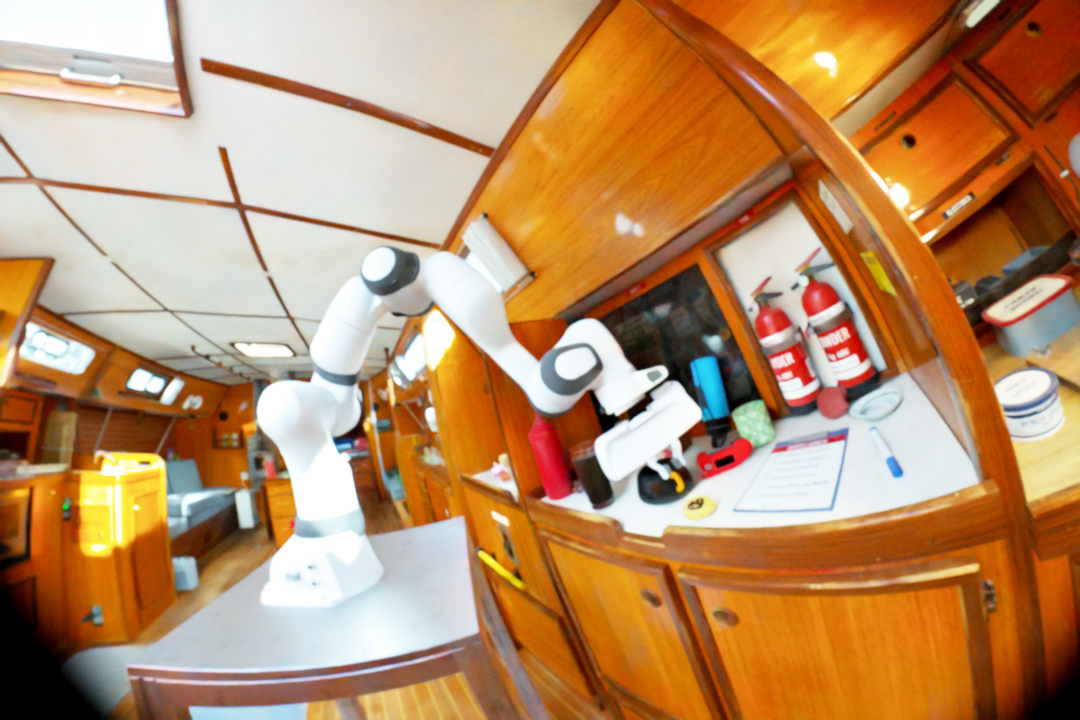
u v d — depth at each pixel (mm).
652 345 929
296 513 1252
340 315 437
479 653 129
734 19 404
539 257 869
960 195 278
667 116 543
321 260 1011
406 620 155
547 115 678
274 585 137
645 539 296
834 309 426
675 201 601
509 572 591
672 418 414
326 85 492
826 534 140
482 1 461
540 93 658
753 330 595
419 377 2191
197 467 1244
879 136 401
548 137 700
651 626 233
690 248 768
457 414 1071
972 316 253
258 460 1838
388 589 213
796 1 333
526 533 538
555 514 439
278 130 519
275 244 840
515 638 507
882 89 341
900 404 262
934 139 311
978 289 275
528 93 671
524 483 584
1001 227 279
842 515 161
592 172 676
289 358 2035
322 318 1487
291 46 385
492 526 682
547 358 440
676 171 576
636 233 677
